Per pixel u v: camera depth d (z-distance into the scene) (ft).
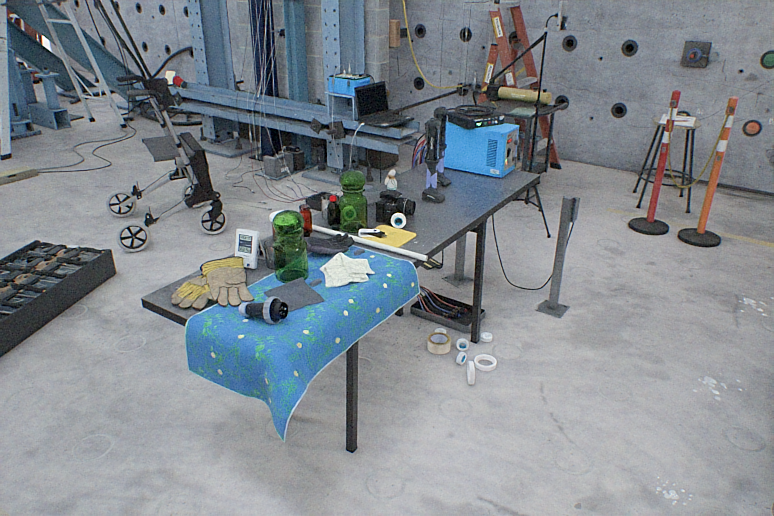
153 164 18.000
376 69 16.478
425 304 10.877
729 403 8.535
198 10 17.689
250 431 7.999
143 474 7.334
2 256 12.546
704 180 16.050
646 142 17.062
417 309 10.478
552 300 10.652
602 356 9.518
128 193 14.244
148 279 11.686
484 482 7.244
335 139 15.333
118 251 12.776
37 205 15.066
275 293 6.313
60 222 14.128
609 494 7.091
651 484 7.227
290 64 16.842
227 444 7.786
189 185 14.662
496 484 7.218
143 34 27.987
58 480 7.245
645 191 16.125
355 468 7.433
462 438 7.899
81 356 9.463
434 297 11.017
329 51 15.508
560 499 7.023
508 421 8.189
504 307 10.821
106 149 19.342
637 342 9.860
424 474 7.352
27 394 8.643
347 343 6.068
